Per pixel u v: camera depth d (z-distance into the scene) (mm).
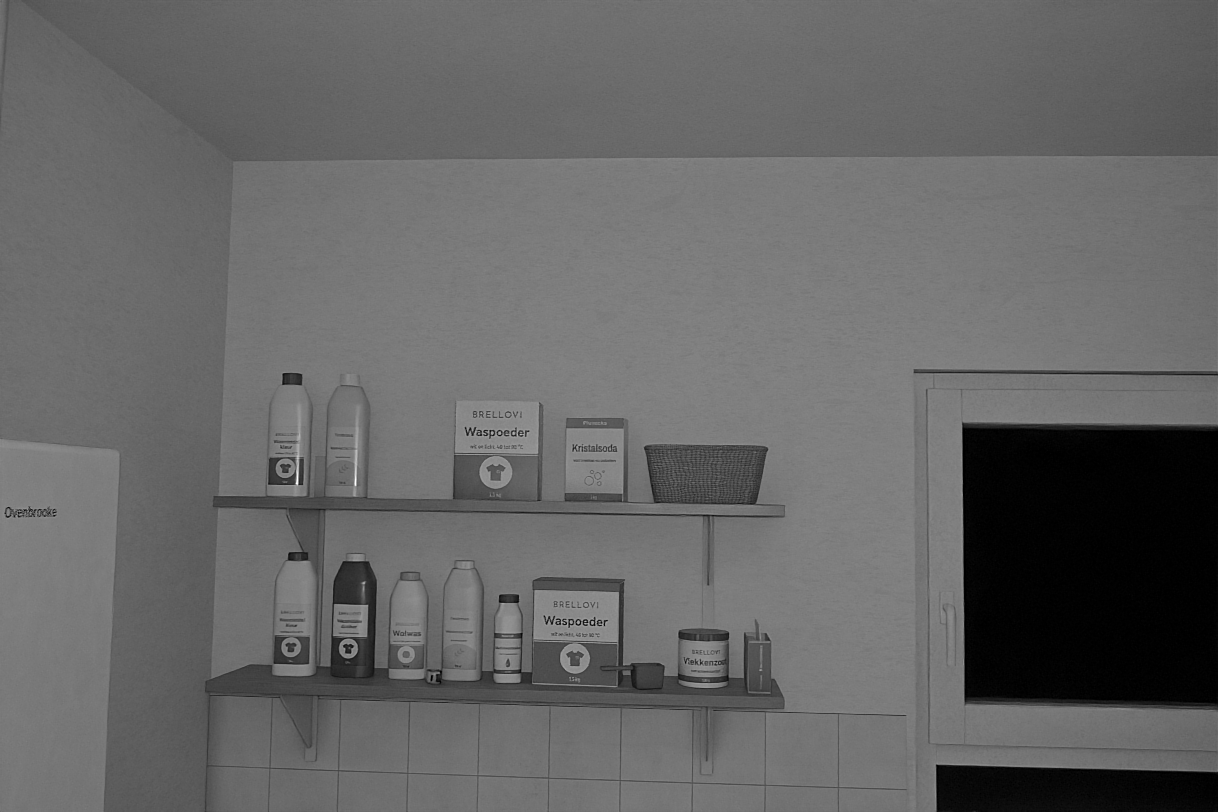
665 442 2351
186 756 2261
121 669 1995
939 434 2338
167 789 2177
